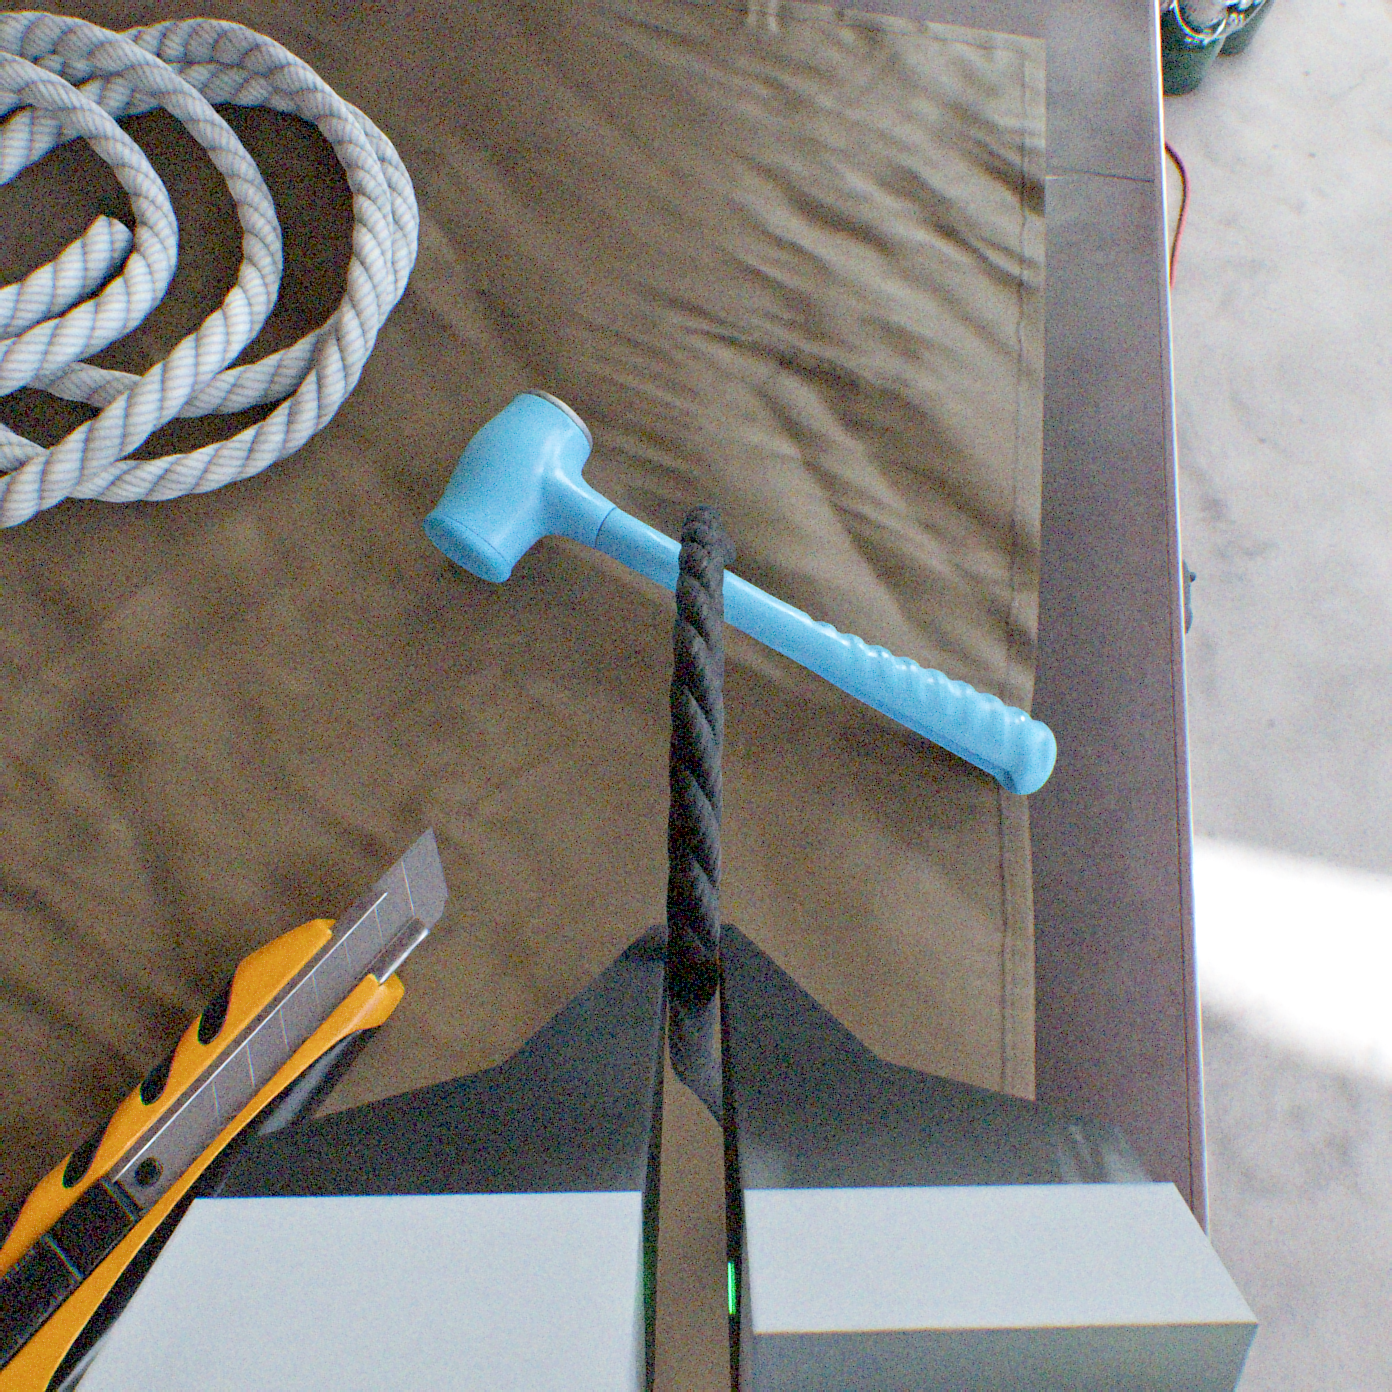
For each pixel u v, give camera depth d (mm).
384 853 215
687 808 112
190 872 212
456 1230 64
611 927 212
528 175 284
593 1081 84
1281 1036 1093
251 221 259
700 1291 189
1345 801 1192
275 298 257
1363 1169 1049
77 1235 173
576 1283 60
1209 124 1578
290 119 288
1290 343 1431
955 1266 61
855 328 270
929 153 294
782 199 285
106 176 277
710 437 256
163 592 234
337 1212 65
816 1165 72
